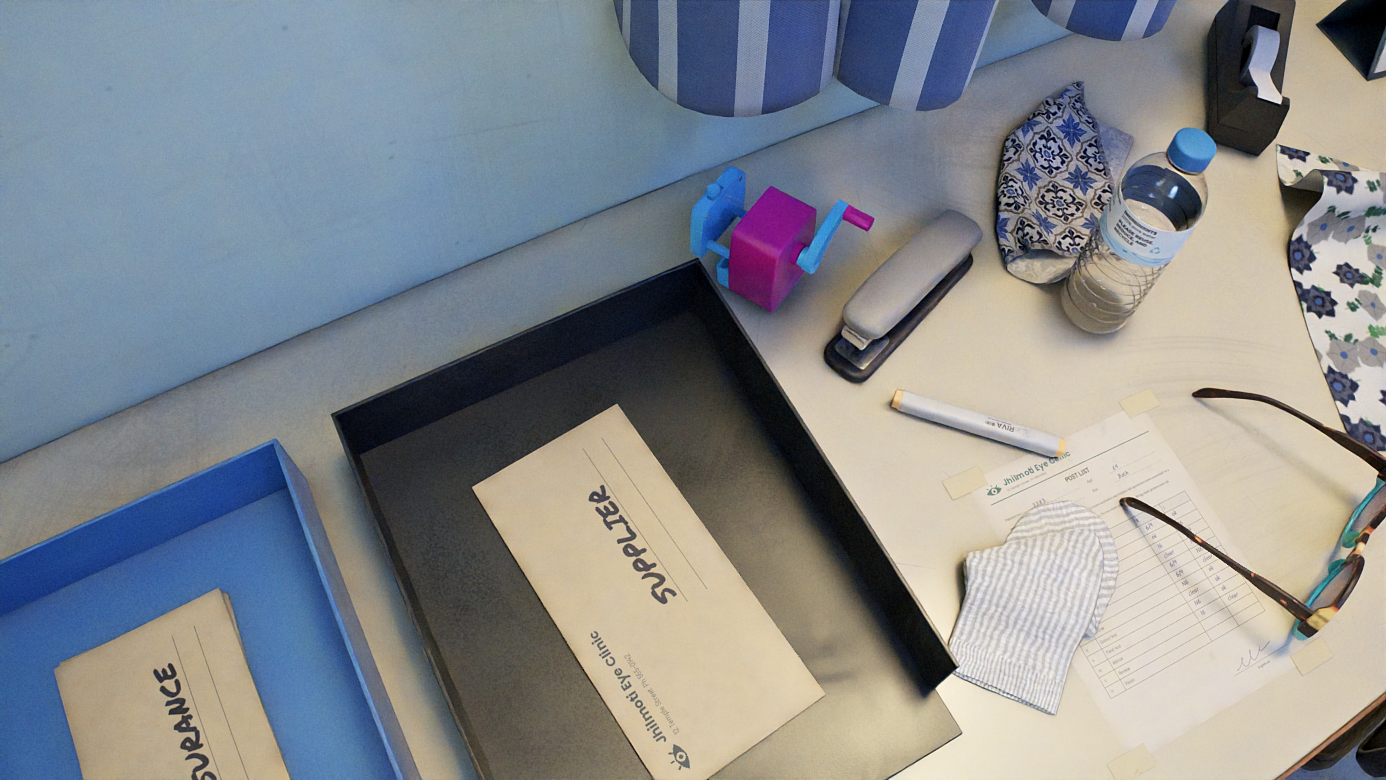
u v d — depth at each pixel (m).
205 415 0.656
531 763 0.555
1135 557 0.633
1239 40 0.819
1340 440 0.636
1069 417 0.682
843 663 0.590
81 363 0.607
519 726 0.564
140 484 0.630
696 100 0.502
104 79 0.466
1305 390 0.701
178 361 0.652
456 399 0.648
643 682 0.577
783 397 0.613
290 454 0.645
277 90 0.525
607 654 0.584
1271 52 0.793
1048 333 0.715
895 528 0.637
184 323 0.628
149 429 0.649
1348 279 0.750
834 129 0.803
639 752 0.557
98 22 0.441
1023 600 0.598
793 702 0.575
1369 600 0.623
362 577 0.607
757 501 0.639
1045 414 0.682
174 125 0.508
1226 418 0.687
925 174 0.784
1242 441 0.678
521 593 0.603
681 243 0.740
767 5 0.444
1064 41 0.870
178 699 0.555
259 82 0.515
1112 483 0.658
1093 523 0.639
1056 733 0.577
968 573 0.606
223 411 0.658
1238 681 0.594
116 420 0.652
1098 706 0.585
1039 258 0.746
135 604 0.587
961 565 0.627
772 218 0.665
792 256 0.675
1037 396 0.689
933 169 0.787
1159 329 0.721
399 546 0.614
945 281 0.724
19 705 0.553
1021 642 0.597
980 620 0.603
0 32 0.420
